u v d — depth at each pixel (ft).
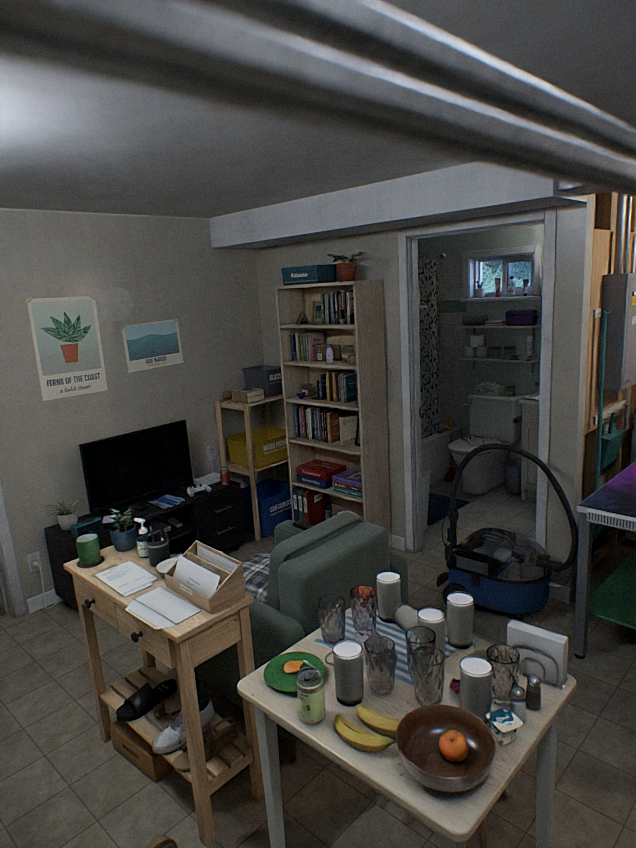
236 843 6.316
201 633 5.938
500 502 15.372
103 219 11.499
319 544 7.552
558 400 9.910
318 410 13.005
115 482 11.688
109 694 7.719
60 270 11.014
